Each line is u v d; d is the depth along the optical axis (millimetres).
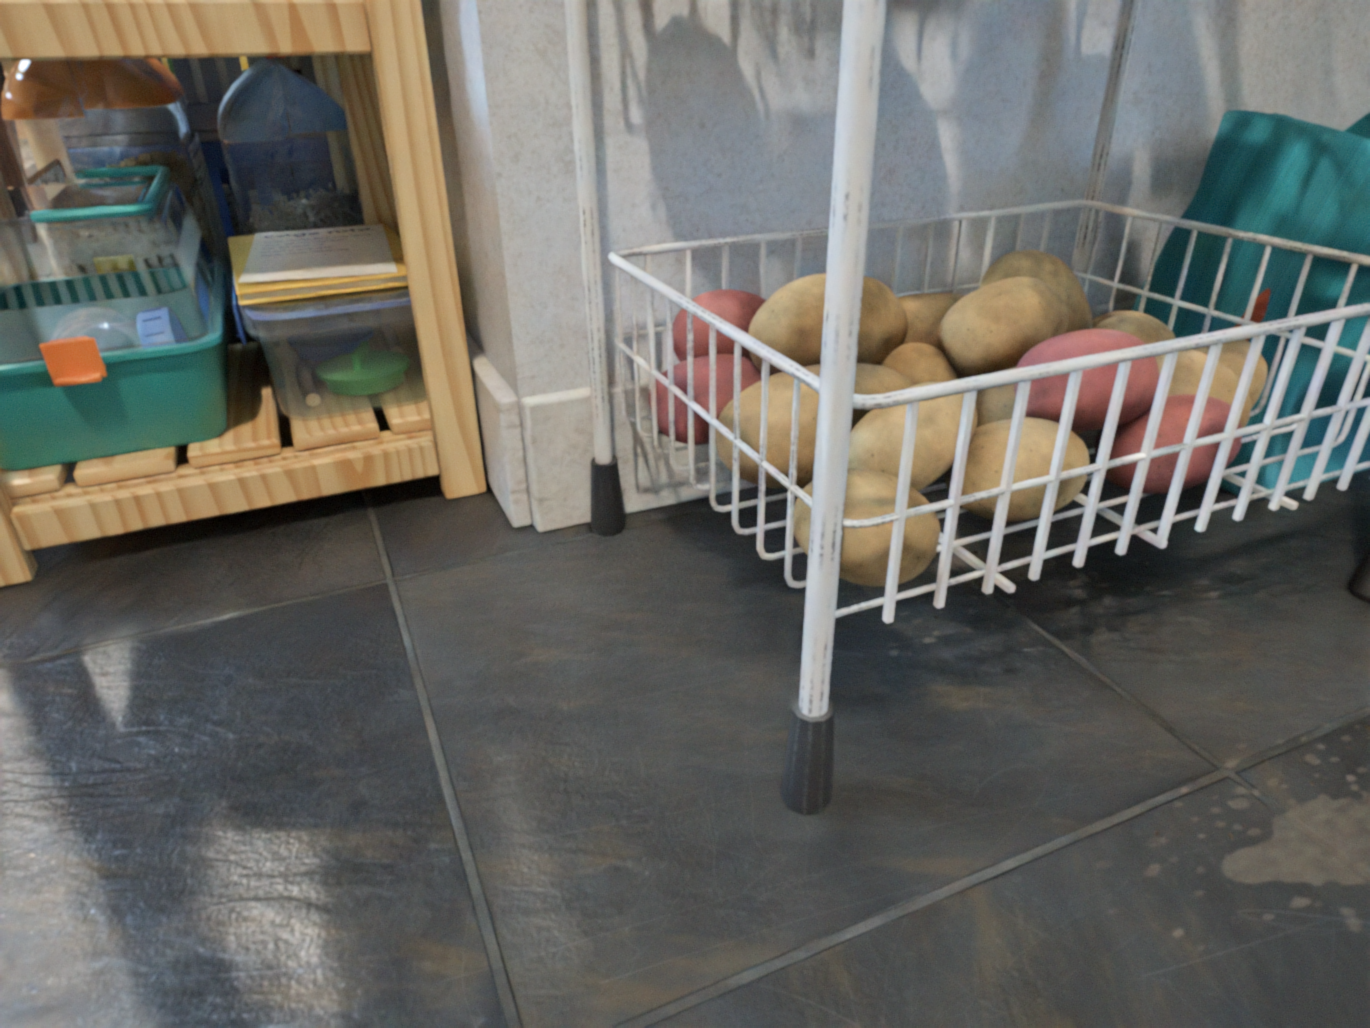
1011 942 338
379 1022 314
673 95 532
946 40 587
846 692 465
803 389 450
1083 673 476
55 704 463
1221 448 418
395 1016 316
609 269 563
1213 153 623
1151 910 350
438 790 408
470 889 362
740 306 527
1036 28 610
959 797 401
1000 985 324
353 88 744
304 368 691
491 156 509
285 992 324
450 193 652
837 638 505
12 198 1418
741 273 602
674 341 540
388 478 632
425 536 611
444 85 591
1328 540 594
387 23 511
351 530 619
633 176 543
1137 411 443
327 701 463
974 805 397
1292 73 722
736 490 426
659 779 413
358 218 854
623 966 331
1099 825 387
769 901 355
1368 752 423
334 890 362
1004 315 492
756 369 515
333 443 624
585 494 612
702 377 503
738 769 418
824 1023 312
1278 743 429
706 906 353
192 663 492
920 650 495
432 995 322
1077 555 408
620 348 540
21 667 490
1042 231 690
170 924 349
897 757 424
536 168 519
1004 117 631
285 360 751
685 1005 318
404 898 358
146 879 368
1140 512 630
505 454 591
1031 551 585
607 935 343
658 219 562
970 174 641
